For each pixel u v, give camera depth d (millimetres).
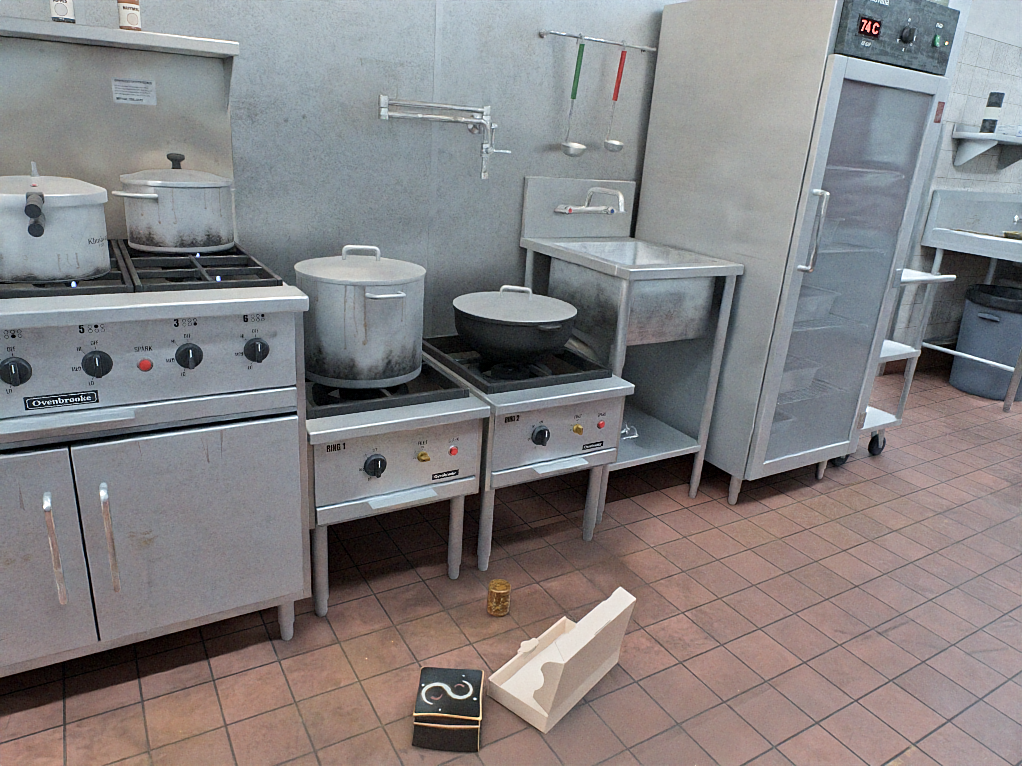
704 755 1546
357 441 1731
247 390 1493
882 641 1959
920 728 1661
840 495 2800
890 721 1677
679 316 2399
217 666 1693
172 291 1398
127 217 1703
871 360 2677
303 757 1468
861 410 2756
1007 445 3444
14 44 1625
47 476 1323
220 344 1424
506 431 1962
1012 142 3950
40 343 1260
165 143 1850
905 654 1912
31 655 1413
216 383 1445
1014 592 2232
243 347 1450
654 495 2691
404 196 2361
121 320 1279
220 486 1505
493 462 1974
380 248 2376
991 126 3895
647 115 2764
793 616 2040
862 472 3023
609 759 1518
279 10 1991
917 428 3580
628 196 2807
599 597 2063
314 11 2038
